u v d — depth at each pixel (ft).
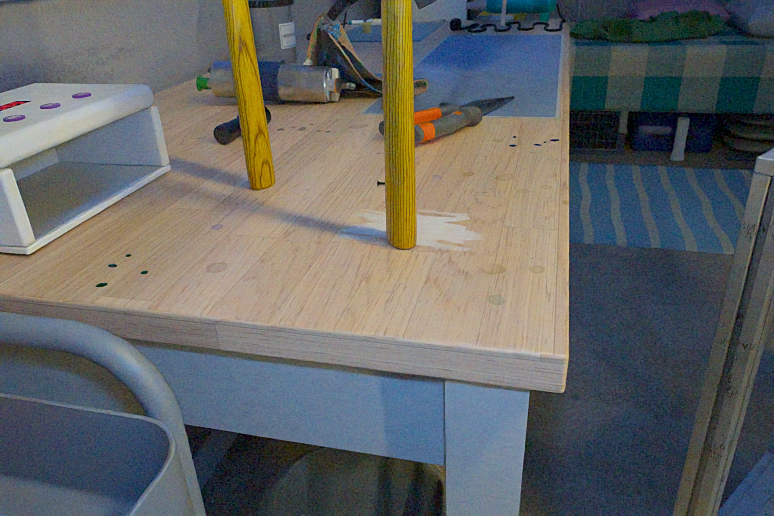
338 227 1.644
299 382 1.457
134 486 1.258
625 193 8.305
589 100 9.155
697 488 2.561
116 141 2.077
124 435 1.192
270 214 1.744
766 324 2.183
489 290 1.319
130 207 1.839
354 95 3.036
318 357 1.252
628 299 5.974
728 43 8.673
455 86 3.103
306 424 1.514
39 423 1.243
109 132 2.068
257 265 1.470
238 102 1.795
